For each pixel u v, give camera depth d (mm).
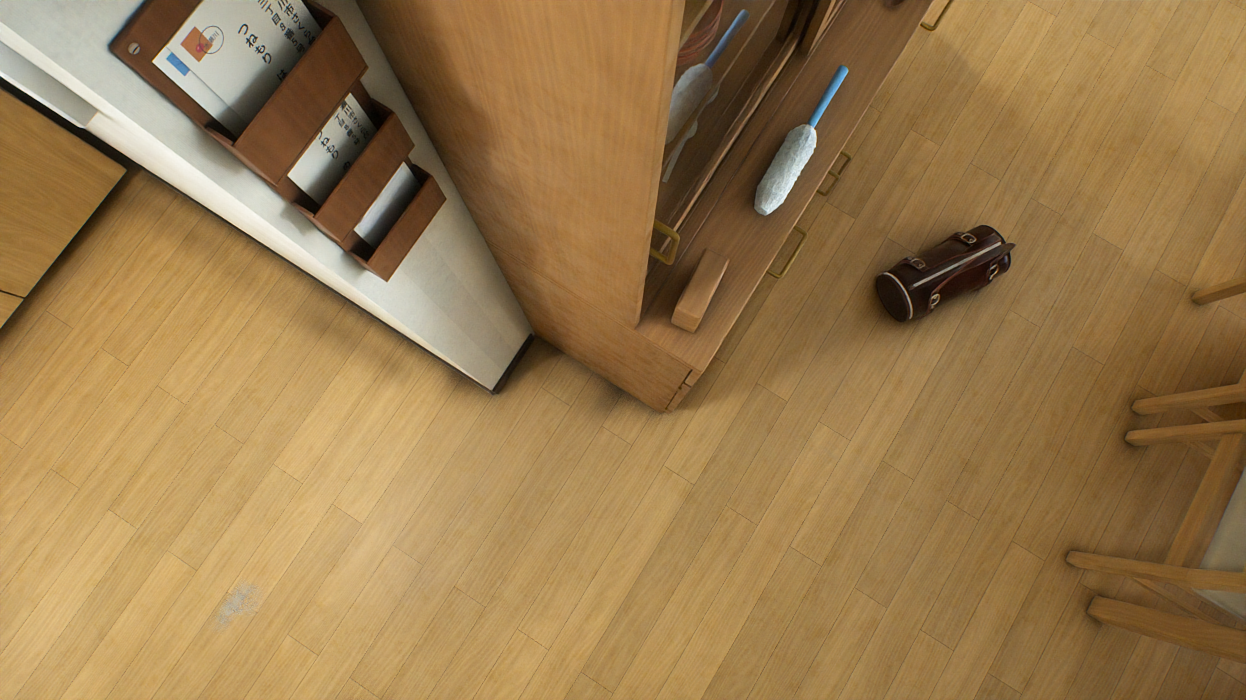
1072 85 2405
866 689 2080
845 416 2213
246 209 784
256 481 2169
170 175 1344
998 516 2165
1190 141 2373
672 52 485
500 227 1201
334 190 779
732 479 2179
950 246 2167
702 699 2073
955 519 2163
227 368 2226
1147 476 2188
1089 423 2214
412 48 719
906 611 2117
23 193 1999
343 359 2233
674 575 2130
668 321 1328
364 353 2237
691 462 2187
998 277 2291
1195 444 2007
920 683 2084
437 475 2175
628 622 2107
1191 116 2388
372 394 2216
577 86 587
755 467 2185
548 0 497
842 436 2203
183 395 2211
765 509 2164
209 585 2117
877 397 2224
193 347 2237
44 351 2232
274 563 2129
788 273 2289
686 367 1349
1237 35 2439
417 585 2121
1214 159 2363
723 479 2178
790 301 2273
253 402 2209
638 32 469
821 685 2081
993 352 2250
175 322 2250
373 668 2081
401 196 973
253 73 617
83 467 2173
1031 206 2332
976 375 2237
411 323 1292
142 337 2241
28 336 2240
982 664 2093
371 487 2168
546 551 2140
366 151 788
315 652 2088
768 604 2118
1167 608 2123
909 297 2120
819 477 2181
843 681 2083
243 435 2192
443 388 2220
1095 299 2281
